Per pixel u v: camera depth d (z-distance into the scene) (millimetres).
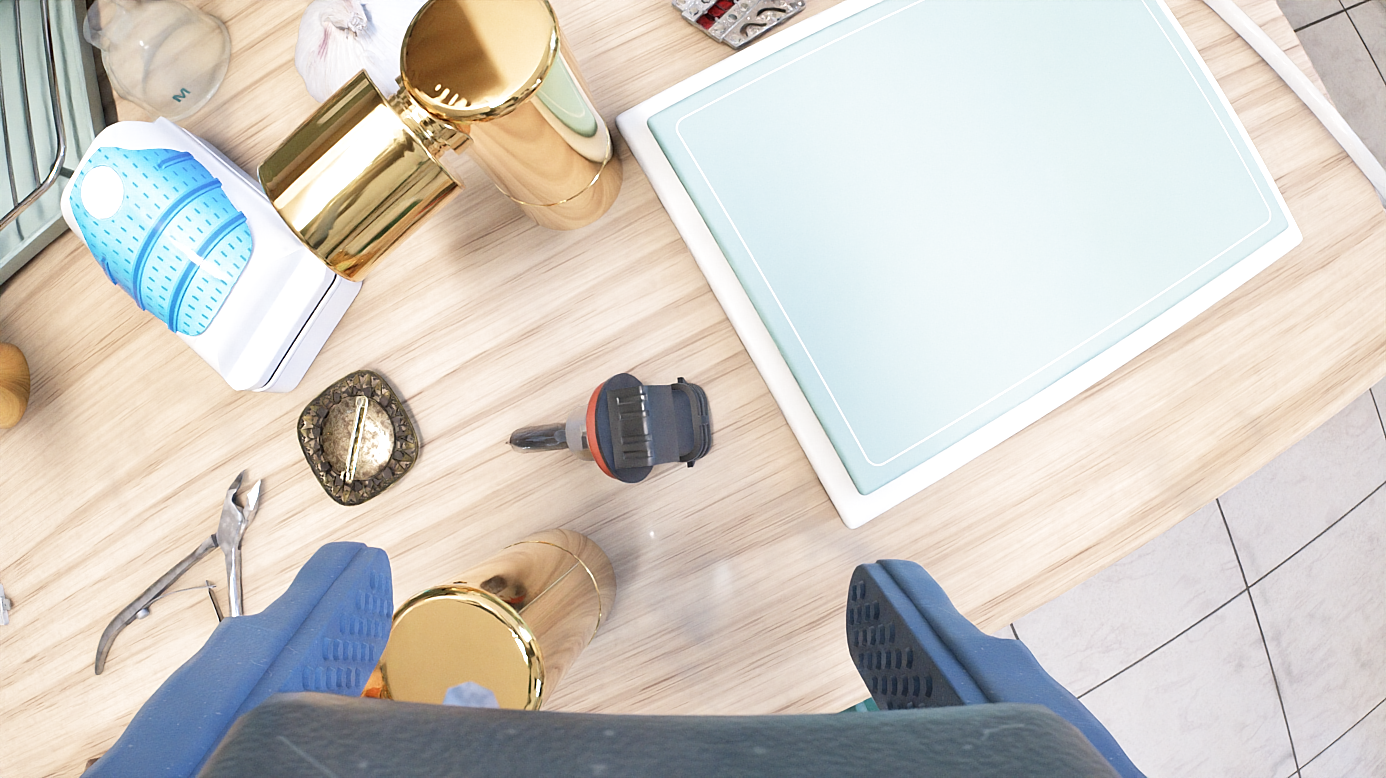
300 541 292
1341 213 278
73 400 299
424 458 291
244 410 294
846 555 283
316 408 287
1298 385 277
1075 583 280
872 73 273
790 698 282
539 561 226
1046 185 269
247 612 292
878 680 126
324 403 293
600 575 263
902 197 271
